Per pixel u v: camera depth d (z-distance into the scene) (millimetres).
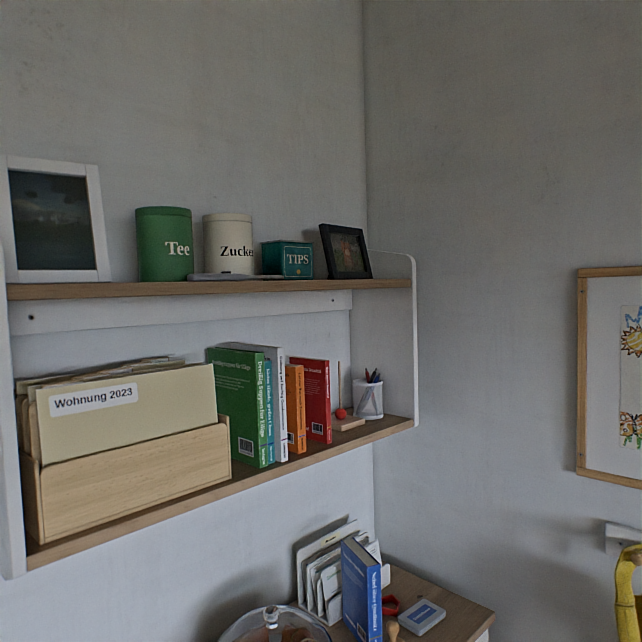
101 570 970
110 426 792
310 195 1337
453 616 1226
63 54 897
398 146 1407
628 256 1028
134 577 1017
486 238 1242
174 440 852
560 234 1118
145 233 880
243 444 1019
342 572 1209
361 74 1470
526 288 1181
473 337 1286
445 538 1388
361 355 1436
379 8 1420
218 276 890
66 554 714
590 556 1121
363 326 1423
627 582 1003
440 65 1298
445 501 1380
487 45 1206
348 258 1284
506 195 1199
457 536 1361
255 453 992
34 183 780
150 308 1010
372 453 1555
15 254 739
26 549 698
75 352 925
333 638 1162
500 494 1264
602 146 1047
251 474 957
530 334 1181
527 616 1236
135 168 996
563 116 1097
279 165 1259
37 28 866
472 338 1288
